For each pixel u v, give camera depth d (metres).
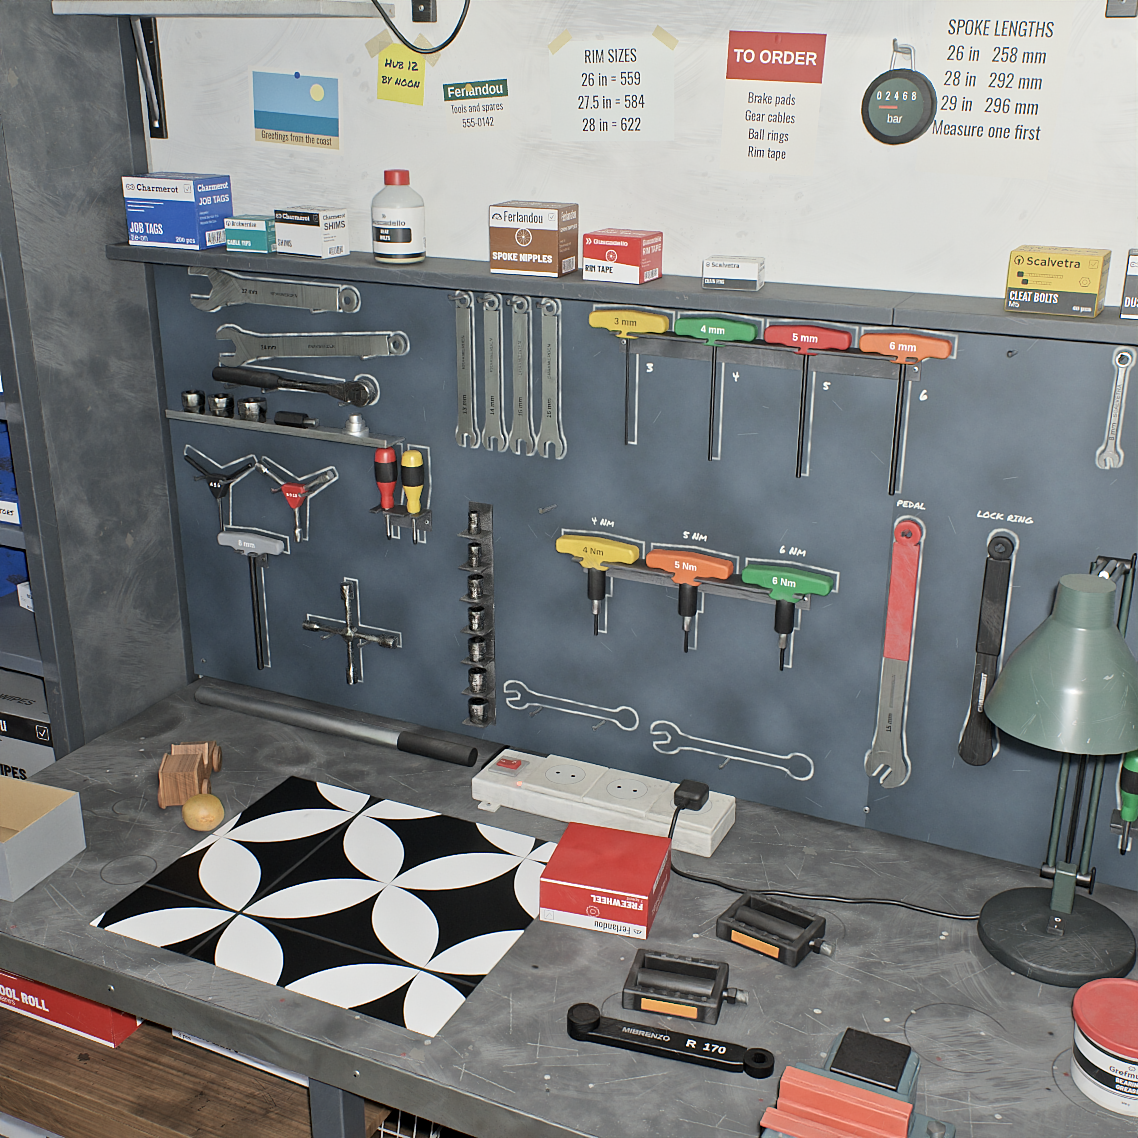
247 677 2.043
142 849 1.653
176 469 1.974
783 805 1.721
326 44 1.680
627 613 1.730
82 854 1.642
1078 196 1.378
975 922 1.523
